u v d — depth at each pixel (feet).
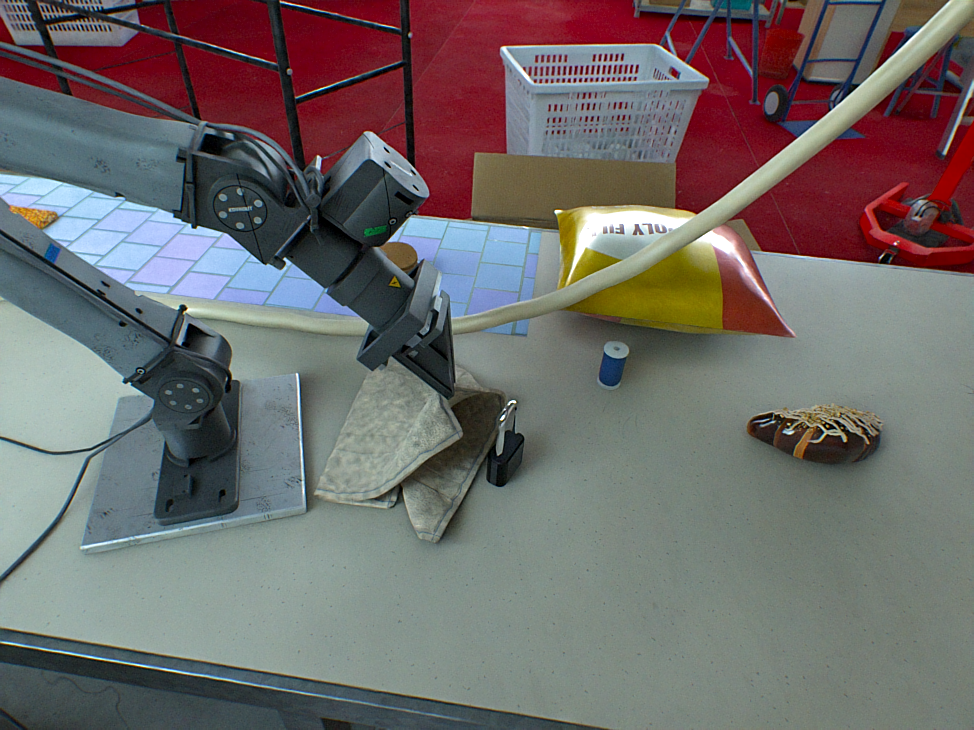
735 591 1.884
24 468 2.119
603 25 17.373
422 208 8.787
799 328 2.909
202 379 1.826
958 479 2.254
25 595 1.783
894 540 2.045
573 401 2.477
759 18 17.879
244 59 5.193
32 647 1.677
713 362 2.696
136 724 3.725
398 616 1.781
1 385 2.413
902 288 3.208
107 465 2.091
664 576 1.912
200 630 1.728
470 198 9.081
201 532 1.953
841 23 13.152
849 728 1.606
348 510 2.046
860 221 8.796
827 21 13.182
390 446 2.176
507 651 1.719
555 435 2.335
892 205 8.857
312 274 1.681
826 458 2.218
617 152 10.045
